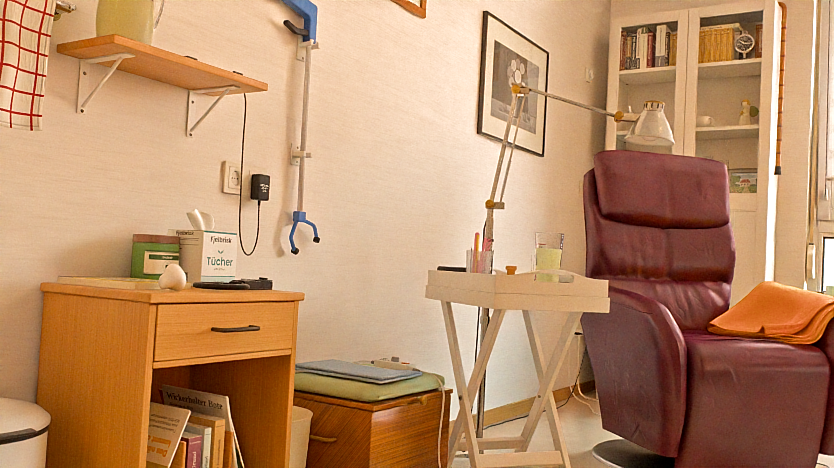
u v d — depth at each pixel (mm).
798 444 2390
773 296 2712
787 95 3915
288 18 2130
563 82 3858
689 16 3886
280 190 2120
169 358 1389
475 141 3080
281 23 2107
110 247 1668
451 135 2915
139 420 1347
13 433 1209
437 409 2171
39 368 1514
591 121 4218
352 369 2112
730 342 2368
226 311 1504
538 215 3633
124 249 1699
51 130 1546
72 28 1579
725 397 2304
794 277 3847
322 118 2266
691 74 3863
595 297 2068
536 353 2332
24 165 1500
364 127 2443
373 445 1909
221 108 1930
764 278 3627
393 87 2576
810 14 3881
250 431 1721
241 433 1735
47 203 1543
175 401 1671
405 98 2640
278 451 1674
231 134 1960
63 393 1468
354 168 2404
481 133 3080
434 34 2792
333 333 2335
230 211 1964
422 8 2688
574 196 4027
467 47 3004
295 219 2139
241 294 1527
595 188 2921
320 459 1977
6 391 1481
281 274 2132
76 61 1589
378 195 2518
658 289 2850
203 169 1885
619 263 2850
